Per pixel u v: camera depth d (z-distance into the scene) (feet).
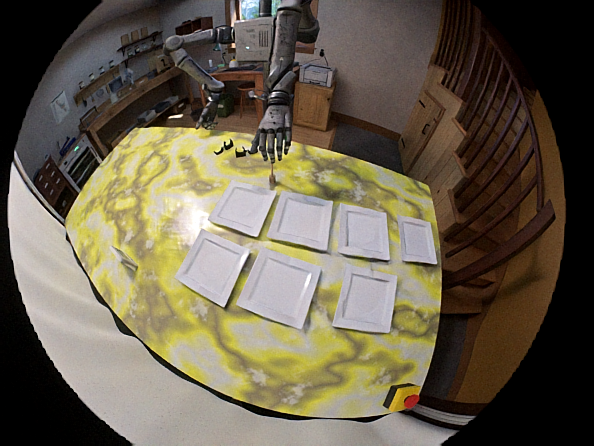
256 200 1.635
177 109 7.828
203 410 0.468
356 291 1.205
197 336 0.981
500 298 1.610
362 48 4.228
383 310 1.106
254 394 0.758
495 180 2.380
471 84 1.644
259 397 0.745
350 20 3.351
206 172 1.862
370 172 1.951
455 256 2.623
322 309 1.157
